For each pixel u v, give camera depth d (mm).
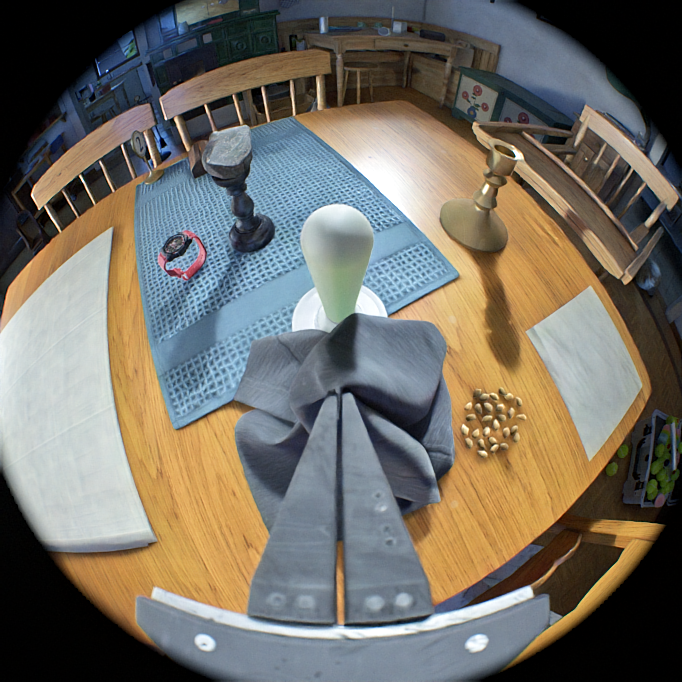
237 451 221
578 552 667
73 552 140
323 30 1239
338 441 161
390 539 71
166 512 192
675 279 1359
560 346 260
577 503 778
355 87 2215
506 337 265
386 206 332
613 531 192
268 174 364
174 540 180
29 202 1309
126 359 252
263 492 205
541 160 416
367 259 150
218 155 201
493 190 263
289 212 328
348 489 91
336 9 1471
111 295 286
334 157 380
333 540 73
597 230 339
